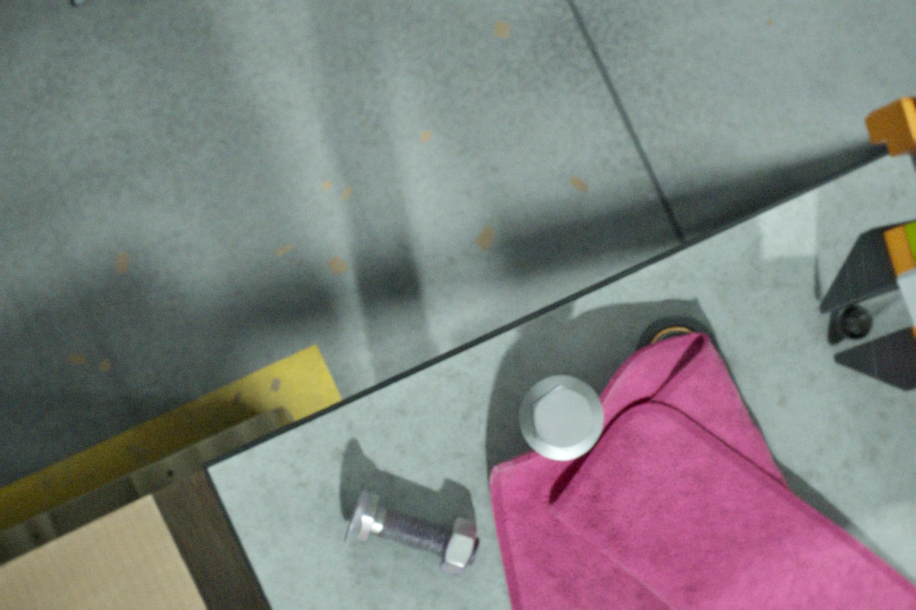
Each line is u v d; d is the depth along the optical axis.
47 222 1.660
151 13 1.667
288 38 1.666
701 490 0.767
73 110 1.664
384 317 1.657
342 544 0.774
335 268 1.657
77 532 1.034
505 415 0.776
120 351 1.656
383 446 0.775
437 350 1.656
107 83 1.665
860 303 0.777
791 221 0.778
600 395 0.743
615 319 0.777
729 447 0.765
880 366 0.733
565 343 0.777
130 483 1.530
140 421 1.654
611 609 0.770
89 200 1.661
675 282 0.777
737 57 1.665
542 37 1.665
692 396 0.761
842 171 0.781
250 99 1.664
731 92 1.664
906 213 0.778
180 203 1.661
